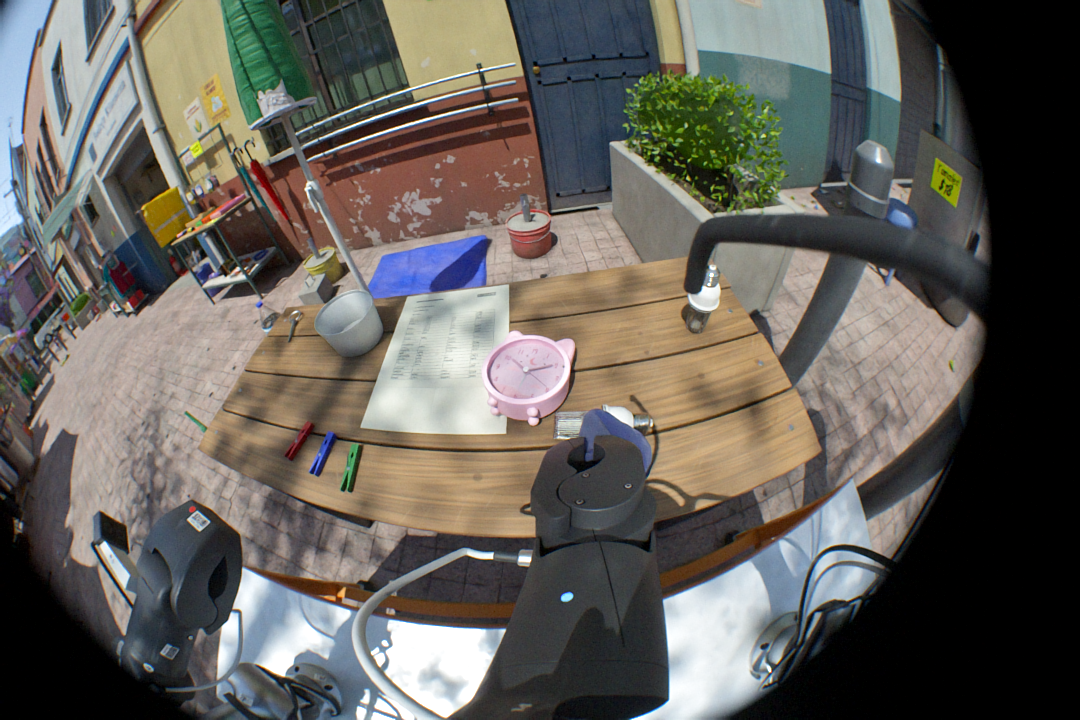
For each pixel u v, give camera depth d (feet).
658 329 1.283
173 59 4.912
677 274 1.530
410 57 5.204
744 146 2.149
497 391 1.096
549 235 5.659
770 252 2.507
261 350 1.943
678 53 4.238
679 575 0.955
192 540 0.351
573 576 0.225
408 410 1.306
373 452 1.148
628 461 0.454
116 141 6.478
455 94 5.329
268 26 2.033
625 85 5.119
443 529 0.817
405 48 5.094
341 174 6.916
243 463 1.140
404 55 5.185
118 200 8.934
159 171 11.792
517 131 5.903
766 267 2.632
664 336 1.238
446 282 5.795
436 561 0.375
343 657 0.479
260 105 2.339
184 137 6.468
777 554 0.364
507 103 5.320
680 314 1.302
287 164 6.864
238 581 0.367
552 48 4.977
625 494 0.350
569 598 0.187
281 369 1.726
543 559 0.295
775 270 2.625
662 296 1.441
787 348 1.804
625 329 1.354
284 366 1.745
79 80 4.355
